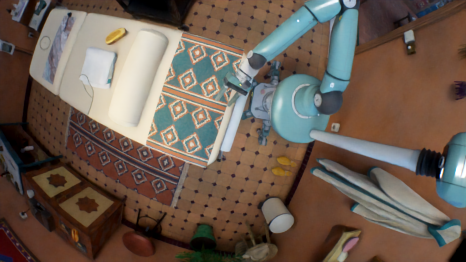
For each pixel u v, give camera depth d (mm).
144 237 956
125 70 775
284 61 1617
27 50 1377
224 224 1433
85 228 736
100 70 835
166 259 1043
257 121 1556
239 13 1671
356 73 1087
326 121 730
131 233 949
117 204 1257
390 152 251
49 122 1539
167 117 849
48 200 722
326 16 411
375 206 421
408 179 346
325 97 522
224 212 1452
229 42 1636
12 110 1218
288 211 1183
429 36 354
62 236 641
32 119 1538
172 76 871
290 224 1077
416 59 472
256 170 1504
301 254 763
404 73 571
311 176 1250
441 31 253
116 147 1517
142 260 915
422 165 131
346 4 354
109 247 889
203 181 1494
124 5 1428
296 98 709
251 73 619
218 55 883
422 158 139
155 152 1517
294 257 801
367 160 714
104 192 1332
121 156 1508
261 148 1528
